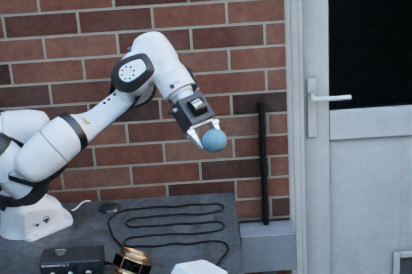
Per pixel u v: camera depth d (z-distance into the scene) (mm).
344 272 3347
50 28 2704
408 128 3107
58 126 2206
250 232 2913
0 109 2611
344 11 2957
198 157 2880
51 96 2789
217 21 2706
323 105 3066
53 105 2801
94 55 2740
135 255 2355
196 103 2196
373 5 2951
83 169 2889
